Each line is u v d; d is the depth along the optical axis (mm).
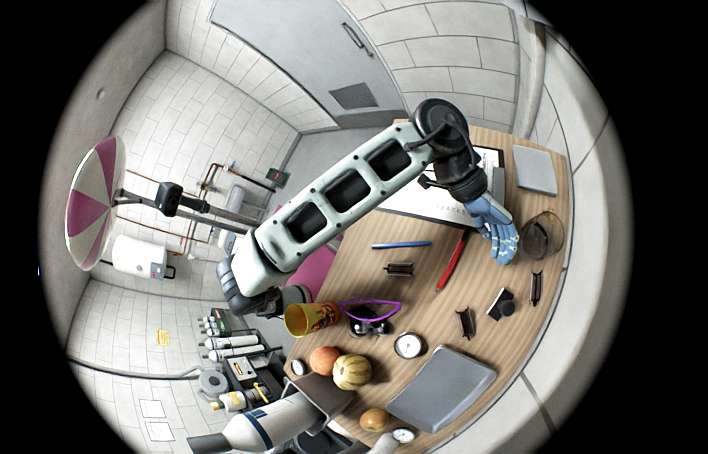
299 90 1405
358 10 390
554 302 120
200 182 1693
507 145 244
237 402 717
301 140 2495
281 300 711
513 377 123
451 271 294
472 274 265
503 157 250
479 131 295
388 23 436
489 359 184
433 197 349
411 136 161
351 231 464
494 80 432
